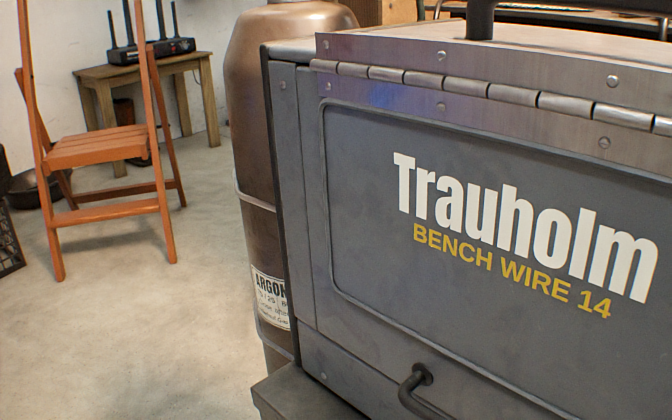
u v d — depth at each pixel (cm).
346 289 41.5
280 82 38.7
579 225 24.3
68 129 265.9
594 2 29.6
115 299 155.4
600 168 22.4
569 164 23.7
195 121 323.9
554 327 27.5
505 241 28.1
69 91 259.7
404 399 35.1
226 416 111.4
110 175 261.5
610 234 23.2
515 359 30.5
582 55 30.3
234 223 201.7
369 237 37.0
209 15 306.4
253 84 51.4
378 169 33.9
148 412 112.2
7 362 126.8
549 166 24.6
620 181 22.0
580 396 27.6
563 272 26.0
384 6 80.3
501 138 25.8
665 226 21.0
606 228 23.3
